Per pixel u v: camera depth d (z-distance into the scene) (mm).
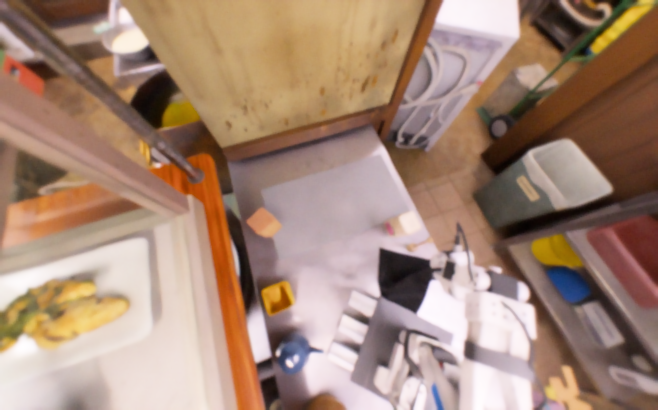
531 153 1187
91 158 186
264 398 552
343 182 588
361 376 410
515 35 958
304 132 580
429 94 1269
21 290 279
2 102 134
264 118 517
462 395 217
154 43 322
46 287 266
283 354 378
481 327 224
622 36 933
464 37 1014
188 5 297
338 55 437
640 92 952
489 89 2031
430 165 1730
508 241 1348
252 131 541
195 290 288
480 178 1698
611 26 1991
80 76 198
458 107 1339
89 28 1983
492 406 428
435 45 1042
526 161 1183
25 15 159
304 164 611
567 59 1297
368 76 509
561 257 1173
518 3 2516
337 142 639
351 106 580
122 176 216
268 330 466
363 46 437
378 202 570
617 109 1028
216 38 342
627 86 980
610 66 989
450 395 249
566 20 2249
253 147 566
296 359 373
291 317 475
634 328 908
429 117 1465
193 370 237
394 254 524
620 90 1003
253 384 287
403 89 564
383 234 545
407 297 444
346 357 430
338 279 505
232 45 358
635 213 806
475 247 1506
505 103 1737
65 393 252
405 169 1713
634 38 906
